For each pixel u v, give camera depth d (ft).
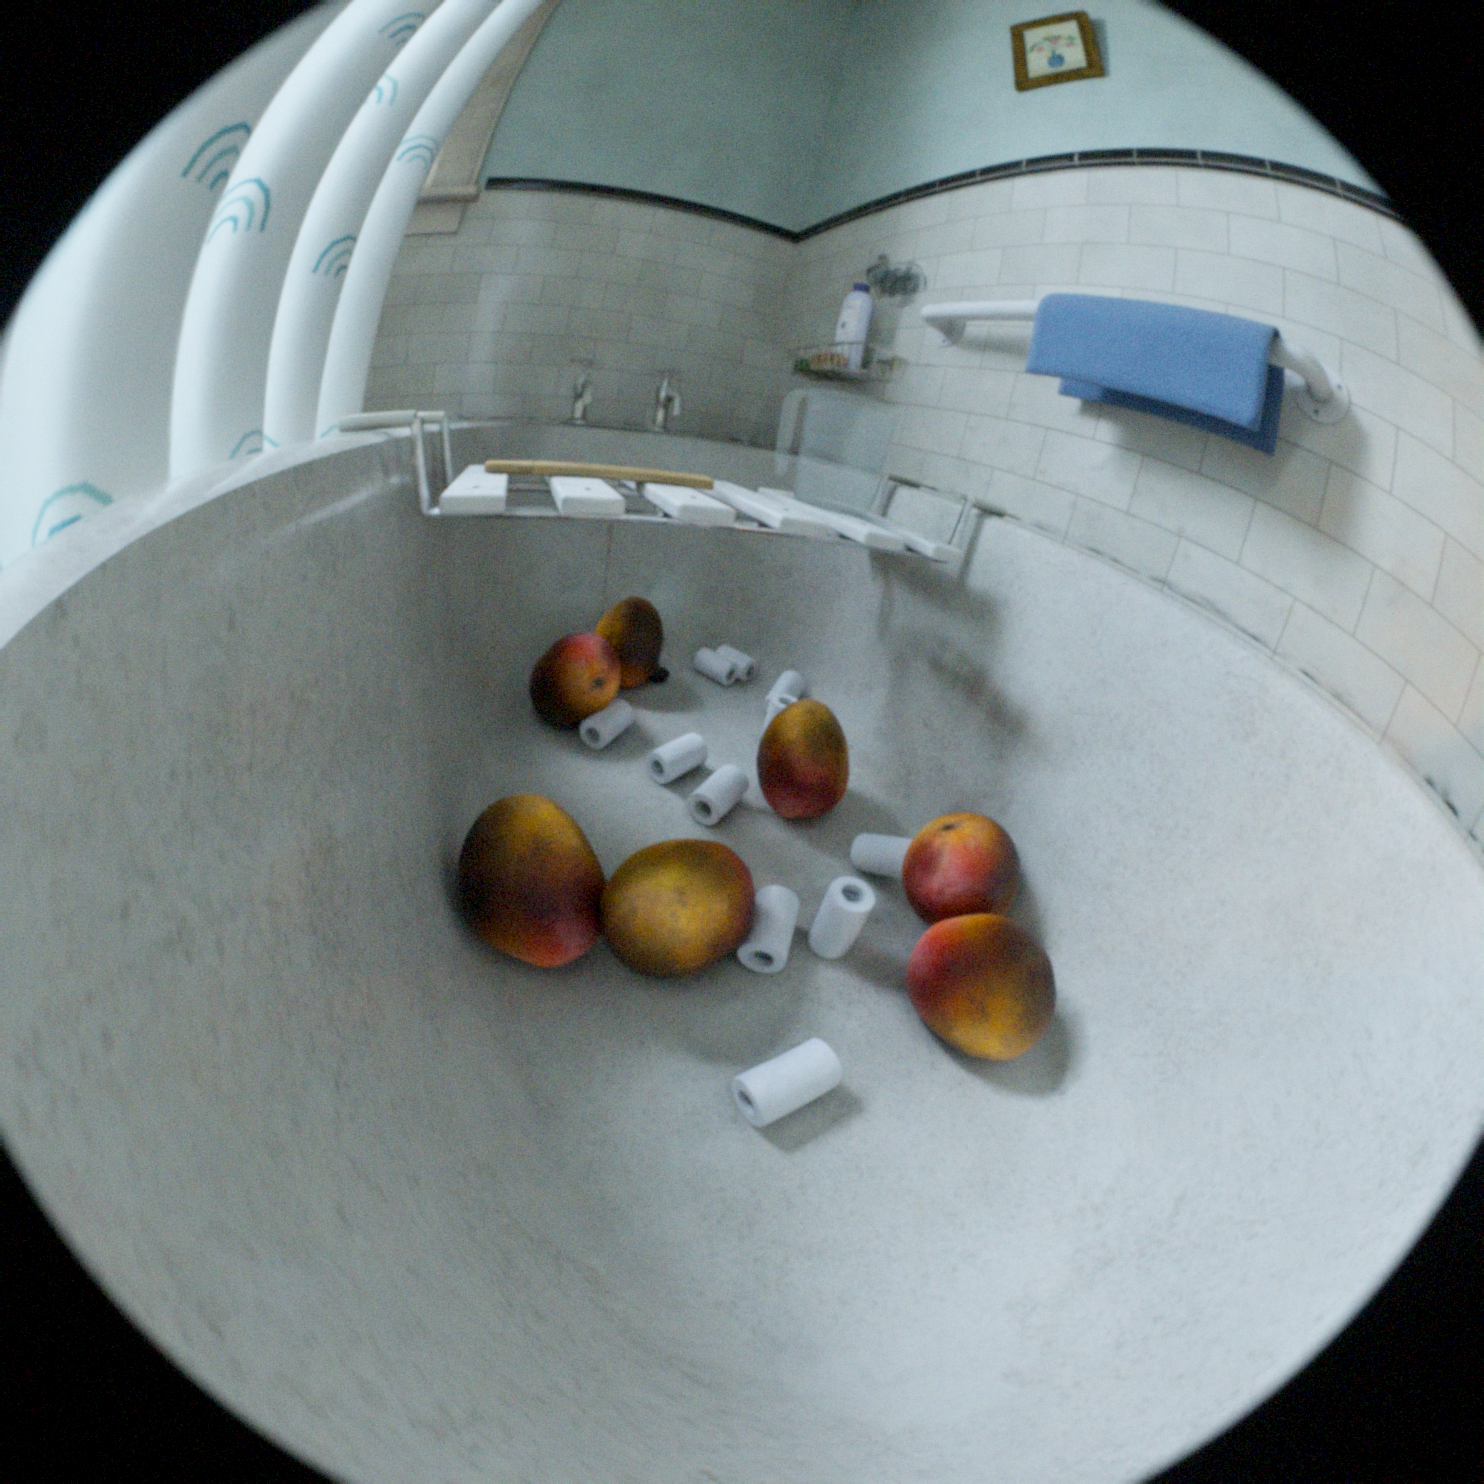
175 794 0.207
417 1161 0.392
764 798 2.238
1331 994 0.509
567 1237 0.637
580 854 1.313
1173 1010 0.985
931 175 1.794
